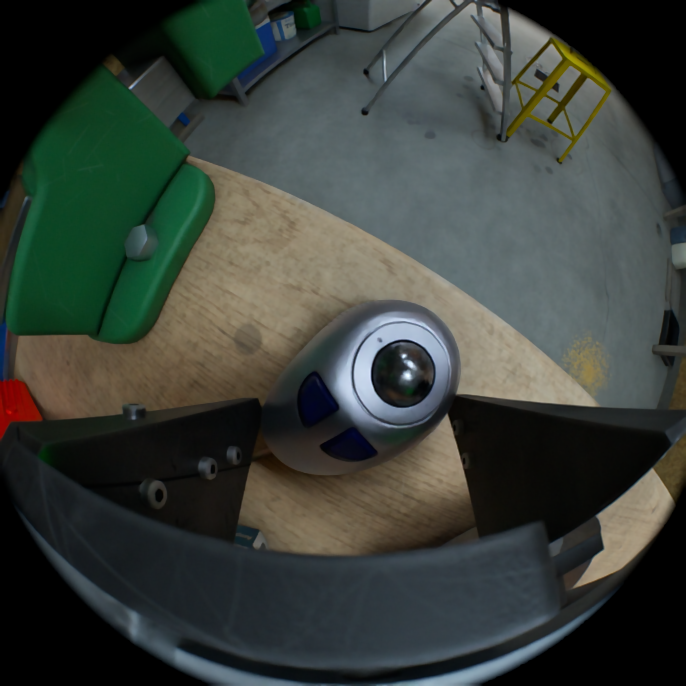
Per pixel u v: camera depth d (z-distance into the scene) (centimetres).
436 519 12.3
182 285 12.9
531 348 11.9
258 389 12.7
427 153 99.0
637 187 88.4
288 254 12.5
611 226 92.9
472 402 8.8
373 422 8.4
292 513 12.8
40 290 6.2
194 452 5.8
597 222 93.7
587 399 11.7
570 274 96.1
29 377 14.4
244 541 11.5
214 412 7.2
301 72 101.0
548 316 97.5
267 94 102.3
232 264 12.7
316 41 99.8
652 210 87.7
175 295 12.9
